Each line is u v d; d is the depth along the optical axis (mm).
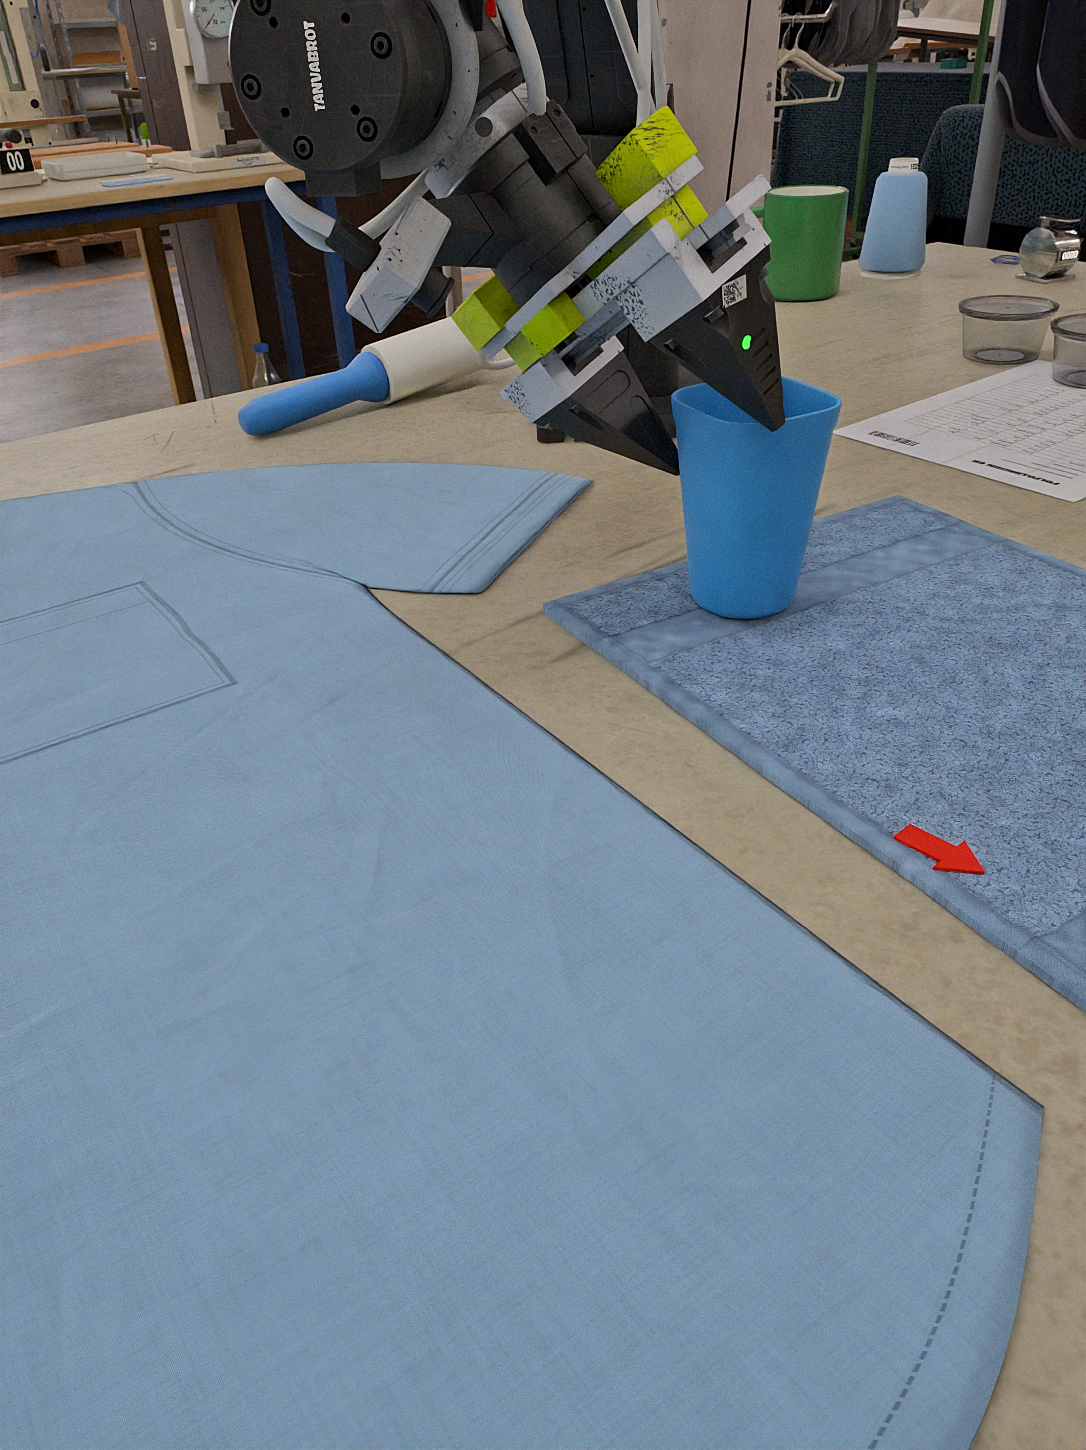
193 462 763
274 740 453
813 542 591
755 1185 272
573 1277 254
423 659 507
